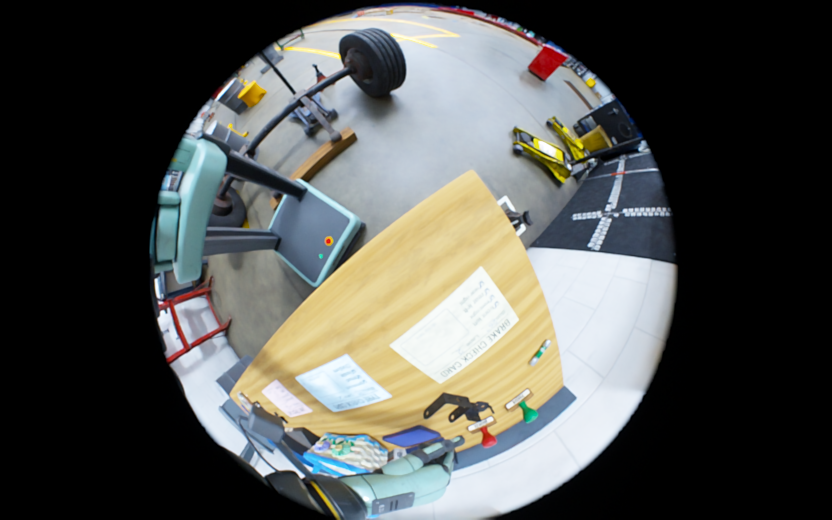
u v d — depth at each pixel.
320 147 0.875
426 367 0.201
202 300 0.972
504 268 0.189
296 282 1.098
